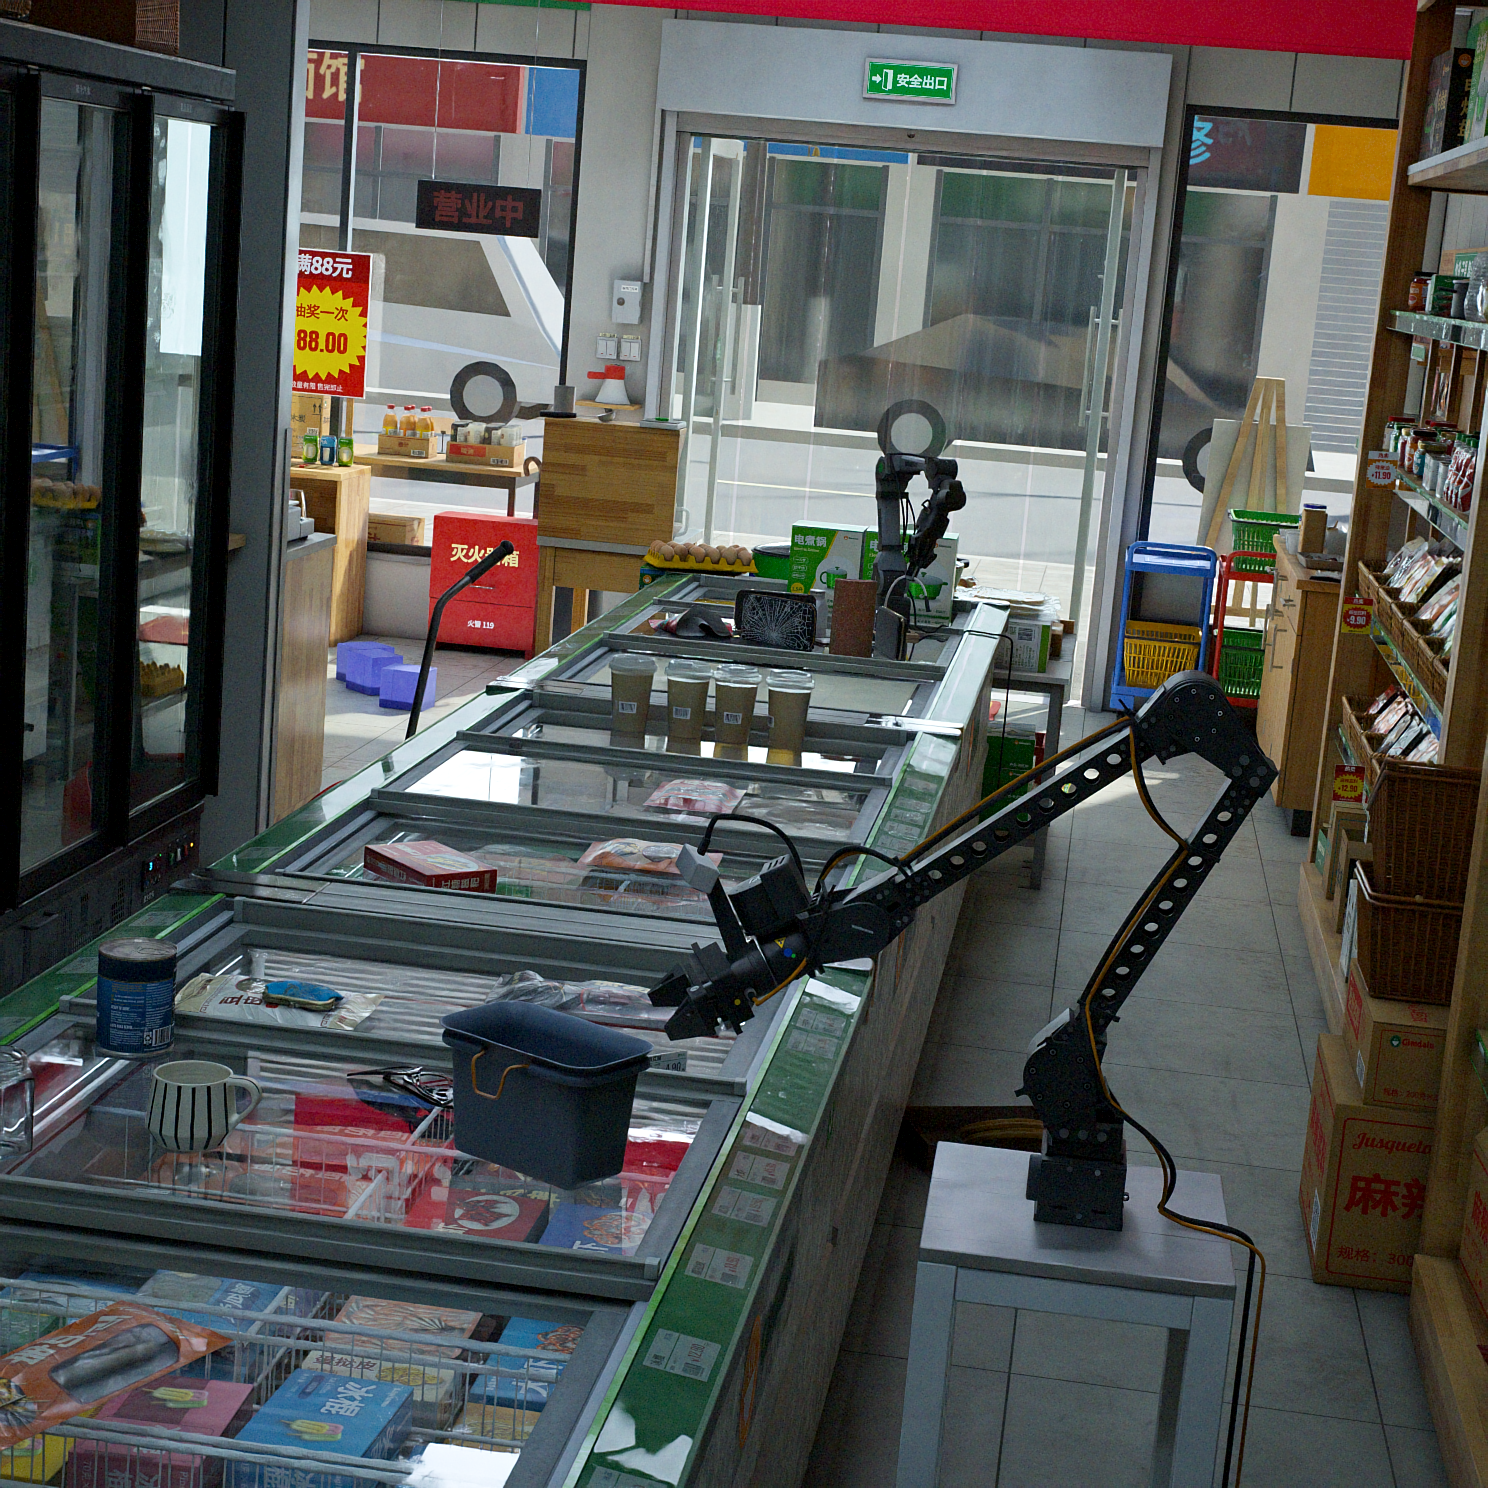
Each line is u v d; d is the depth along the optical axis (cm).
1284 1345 454.2
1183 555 1075.9
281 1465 220.6
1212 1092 591.7
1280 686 909.1
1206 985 680.8
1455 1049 459.4
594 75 1078.2
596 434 841.2
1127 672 1042.5
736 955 270.1
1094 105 1022.8
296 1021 317.0
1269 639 993.3
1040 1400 424.1
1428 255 1043.7
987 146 1054.1
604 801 539.3
